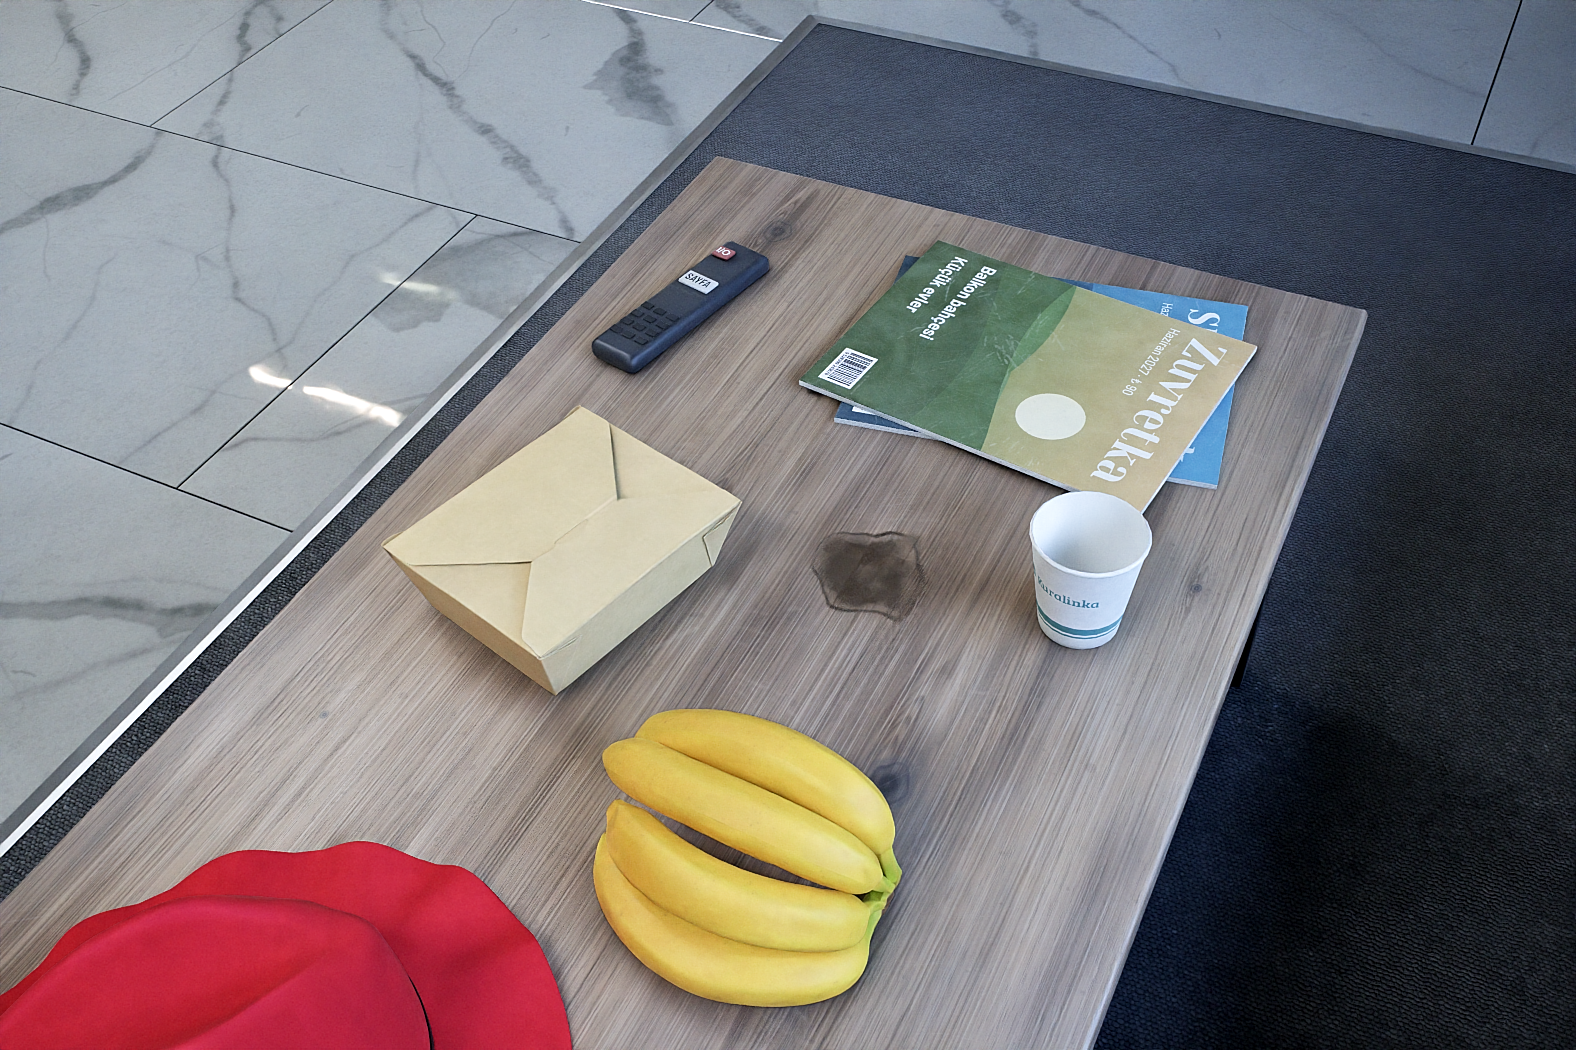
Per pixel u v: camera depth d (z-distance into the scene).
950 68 2.345
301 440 1.798
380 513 1.076
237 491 1.740
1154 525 1.039
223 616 1.598
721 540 1.002
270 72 2.425
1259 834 1.367
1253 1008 1.250
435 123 2.296
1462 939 1.288
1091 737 0.917
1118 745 0.912
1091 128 2.210
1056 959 0.815
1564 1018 1.235
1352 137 2.166
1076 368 1.144
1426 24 2.395
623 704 0.948
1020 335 1.174
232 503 1.726
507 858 0.872
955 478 1.079
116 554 1.676
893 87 2.311
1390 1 2.452
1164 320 1.180
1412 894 1.319
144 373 1.898
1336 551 1.606
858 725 0.930
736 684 0.956
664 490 0.998
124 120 2.339
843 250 1.278
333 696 0.961
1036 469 1.068
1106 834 0.869
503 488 0.999
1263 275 1.948
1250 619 0.979
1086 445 1.084
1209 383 1.126
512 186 2.166
